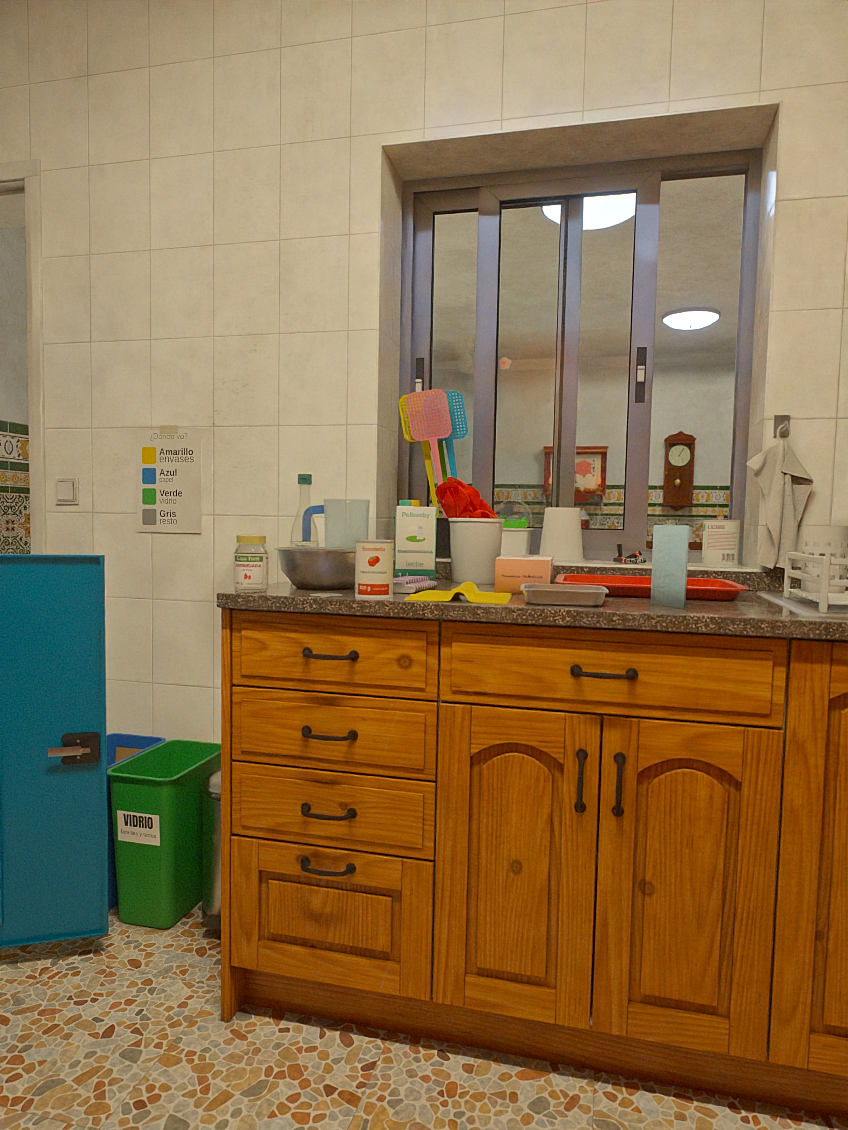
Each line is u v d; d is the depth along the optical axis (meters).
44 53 2.170
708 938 1.308
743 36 1.724
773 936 1.294
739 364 2.038
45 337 2.228
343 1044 1.495
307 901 1.493
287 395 2.053
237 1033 1.521
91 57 2.134
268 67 2.007
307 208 2.005
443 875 1.417
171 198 2.100
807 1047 1.277
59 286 2.206
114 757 2.221
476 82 1.877
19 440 3.417
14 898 1.719
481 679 1.375
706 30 1.742
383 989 1.462
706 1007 1.324
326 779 1.468
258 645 1.481
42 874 1.732
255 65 2.016
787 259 1.731
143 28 2.089
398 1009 1.528
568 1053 1.447
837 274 1.708
